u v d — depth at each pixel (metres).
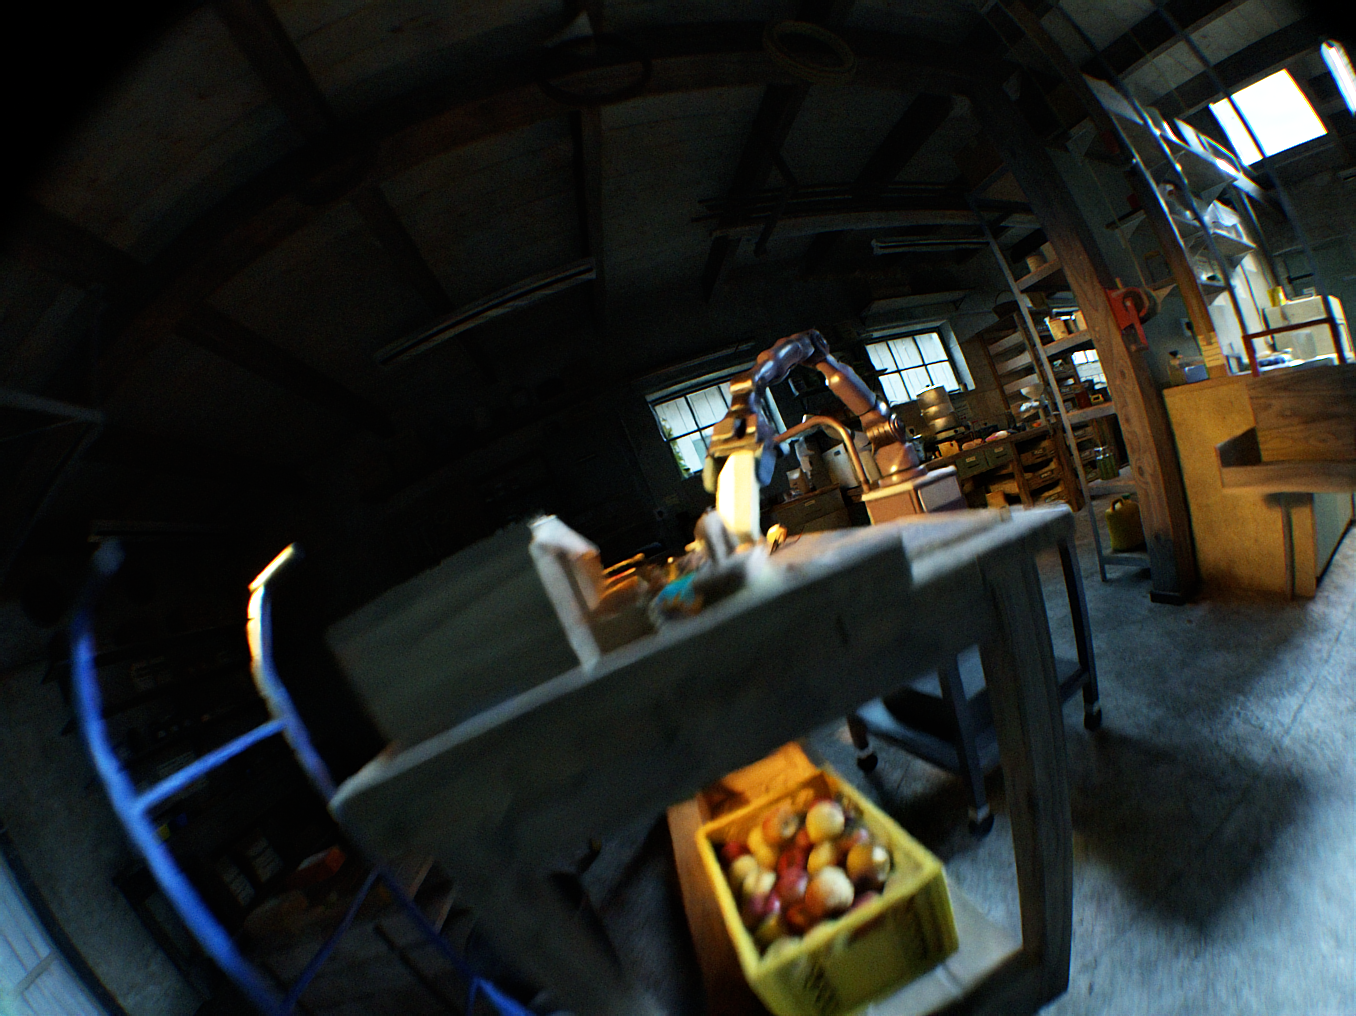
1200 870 0.636
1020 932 0.762
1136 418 1.365
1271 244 2.028
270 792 2.029
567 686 0.306
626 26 0.742
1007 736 0.484
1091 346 1.846
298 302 1.265
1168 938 0.567
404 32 0.428
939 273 3.378
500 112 0.738
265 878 1.843
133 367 0.604
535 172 1.353
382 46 0.435
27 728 0.640
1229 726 0.885
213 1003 1.113
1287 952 0.383
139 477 1.275
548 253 1.996
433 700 0.331
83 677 0.196
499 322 2.447
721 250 2.478
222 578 2.525
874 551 0.339
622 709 0.317
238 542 2.553
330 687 2.966
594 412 2.985
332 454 2.684
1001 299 3.685
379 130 0.606
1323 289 0.518
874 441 1.123
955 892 0.778
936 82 0.975
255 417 1.737
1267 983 0.371
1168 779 0.880
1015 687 0.439
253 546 2.604
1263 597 1.226
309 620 2.843
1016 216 2.131
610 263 2.356
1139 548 1.876
